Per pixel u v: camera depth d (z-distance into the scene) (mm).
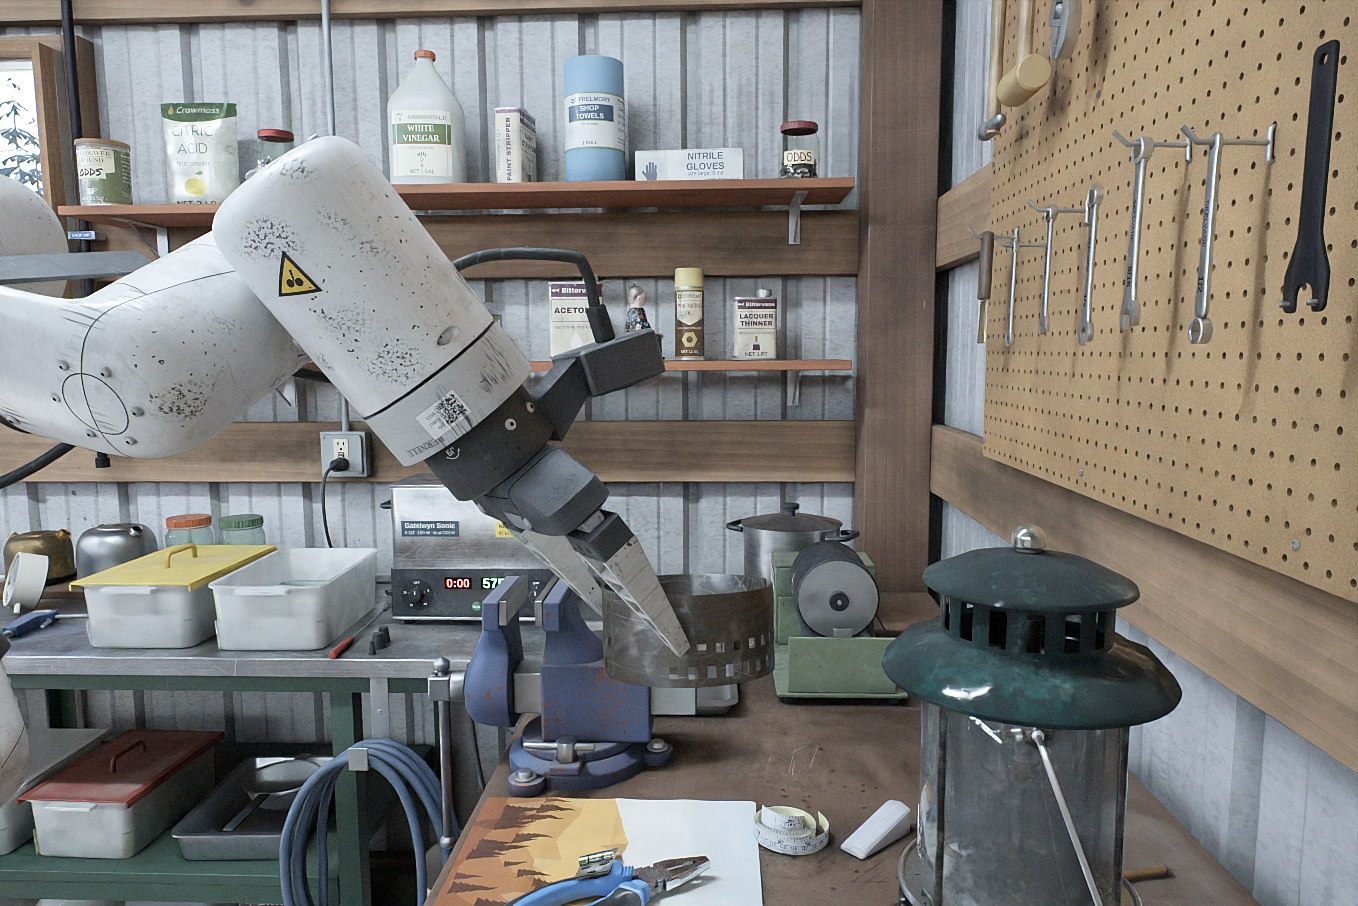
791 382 2078
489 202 1974
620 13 2044
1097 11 1041
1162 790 1018
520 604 1043
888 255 1904
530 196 1901
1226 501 778
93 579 1633
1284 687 734
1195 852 845
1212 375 800
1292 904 789
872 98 1870
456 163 1921
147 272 391
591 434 2117
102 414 375
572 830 886
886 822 866
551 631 974
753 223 2045
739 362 1864
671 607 424
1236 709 870
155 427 377
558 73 2064
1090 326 944
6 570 1993
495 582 1742
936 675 477
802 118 2055
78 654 1607
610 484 2167
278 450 2155
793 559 1419
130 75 2110
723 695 1223
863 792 964
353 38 2079
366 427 2139
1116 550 1044
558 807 927
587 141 1892
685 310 1981
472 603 1749
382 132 2100
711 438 2105
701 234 2053
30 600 1853
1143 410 930
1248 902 769
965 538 1820
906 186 1886
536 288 2122
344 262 370
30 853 1744
